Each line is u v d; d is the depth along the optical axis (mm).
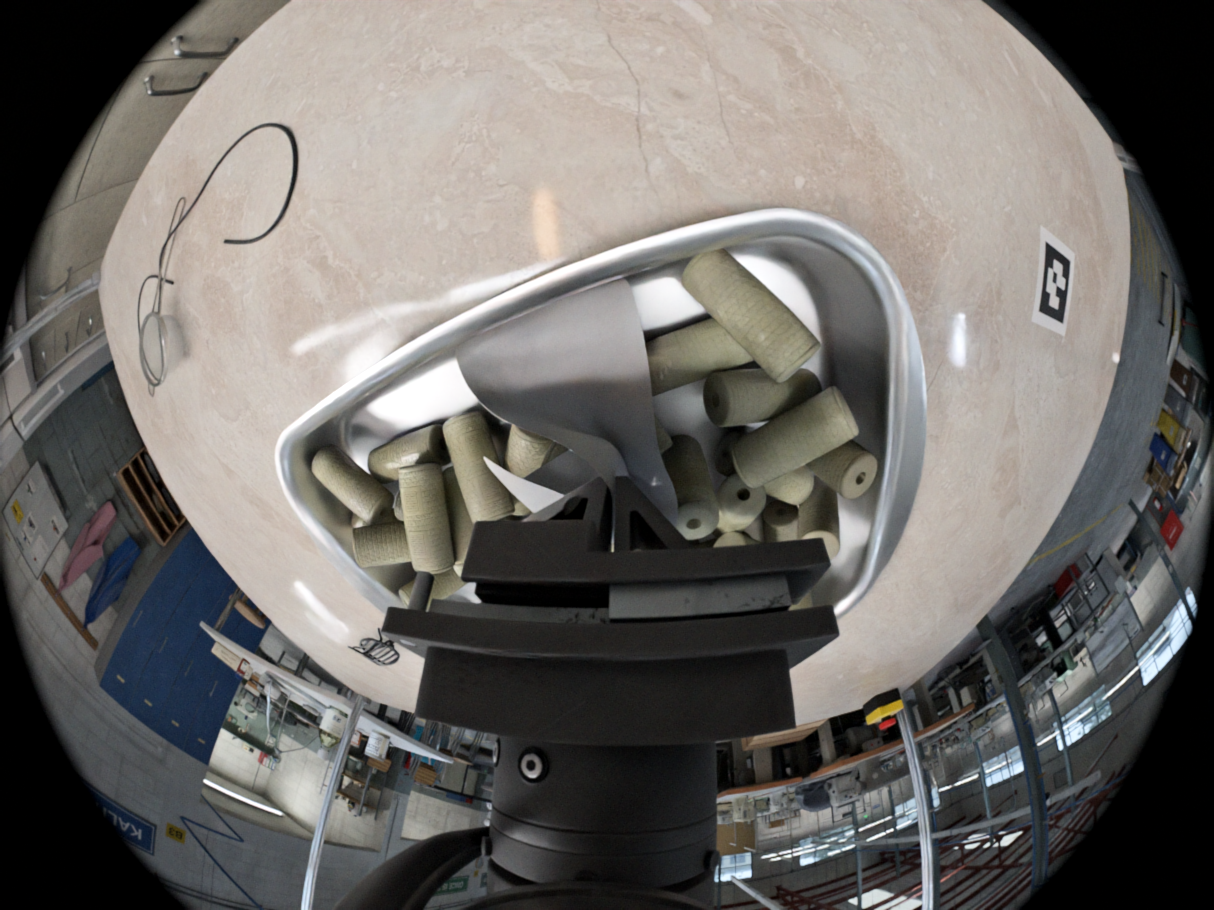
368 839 2541
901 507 154
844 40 63
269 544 330
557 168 131
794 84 91
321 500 204
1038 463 191
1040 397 154
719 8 69
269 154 102
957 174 91
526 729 59
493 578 80
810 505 192
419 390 200
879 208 121
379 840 2580
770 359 127
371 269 158
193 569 1523
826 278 136
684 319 170
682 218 142
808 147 111
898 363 114
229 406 213
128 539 1008
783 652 65
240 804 1542
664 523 115
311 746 3709
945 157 88
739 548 78
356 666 550
